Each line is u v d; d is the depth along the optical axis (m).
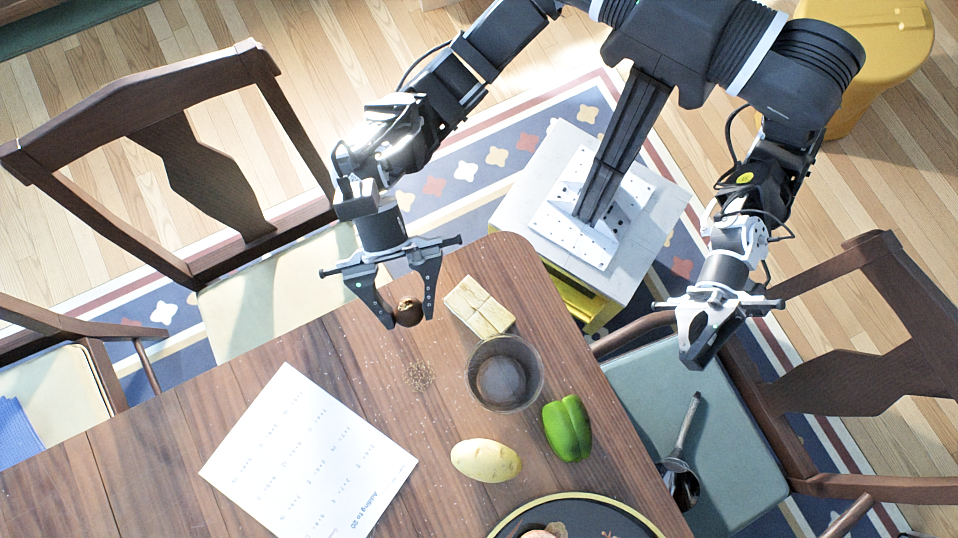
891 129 2.006
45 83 2.024
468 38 0.816
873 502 1.076
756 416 1.331
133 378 1.777
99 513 0.976
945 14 2.119
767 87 0.693
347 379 1.033
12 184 1.933
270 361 1.039
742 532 1.683
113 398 1.359
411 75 2.044
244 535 0.969
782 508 1.700
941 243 1.907
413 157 0.757
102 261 1.871
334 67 2.050
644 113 0.921
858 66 0.692
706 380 1.327
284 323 1.351
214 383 1.029
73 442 1.004
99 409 1.310
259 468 0.993
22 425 1.280
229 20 2.092
